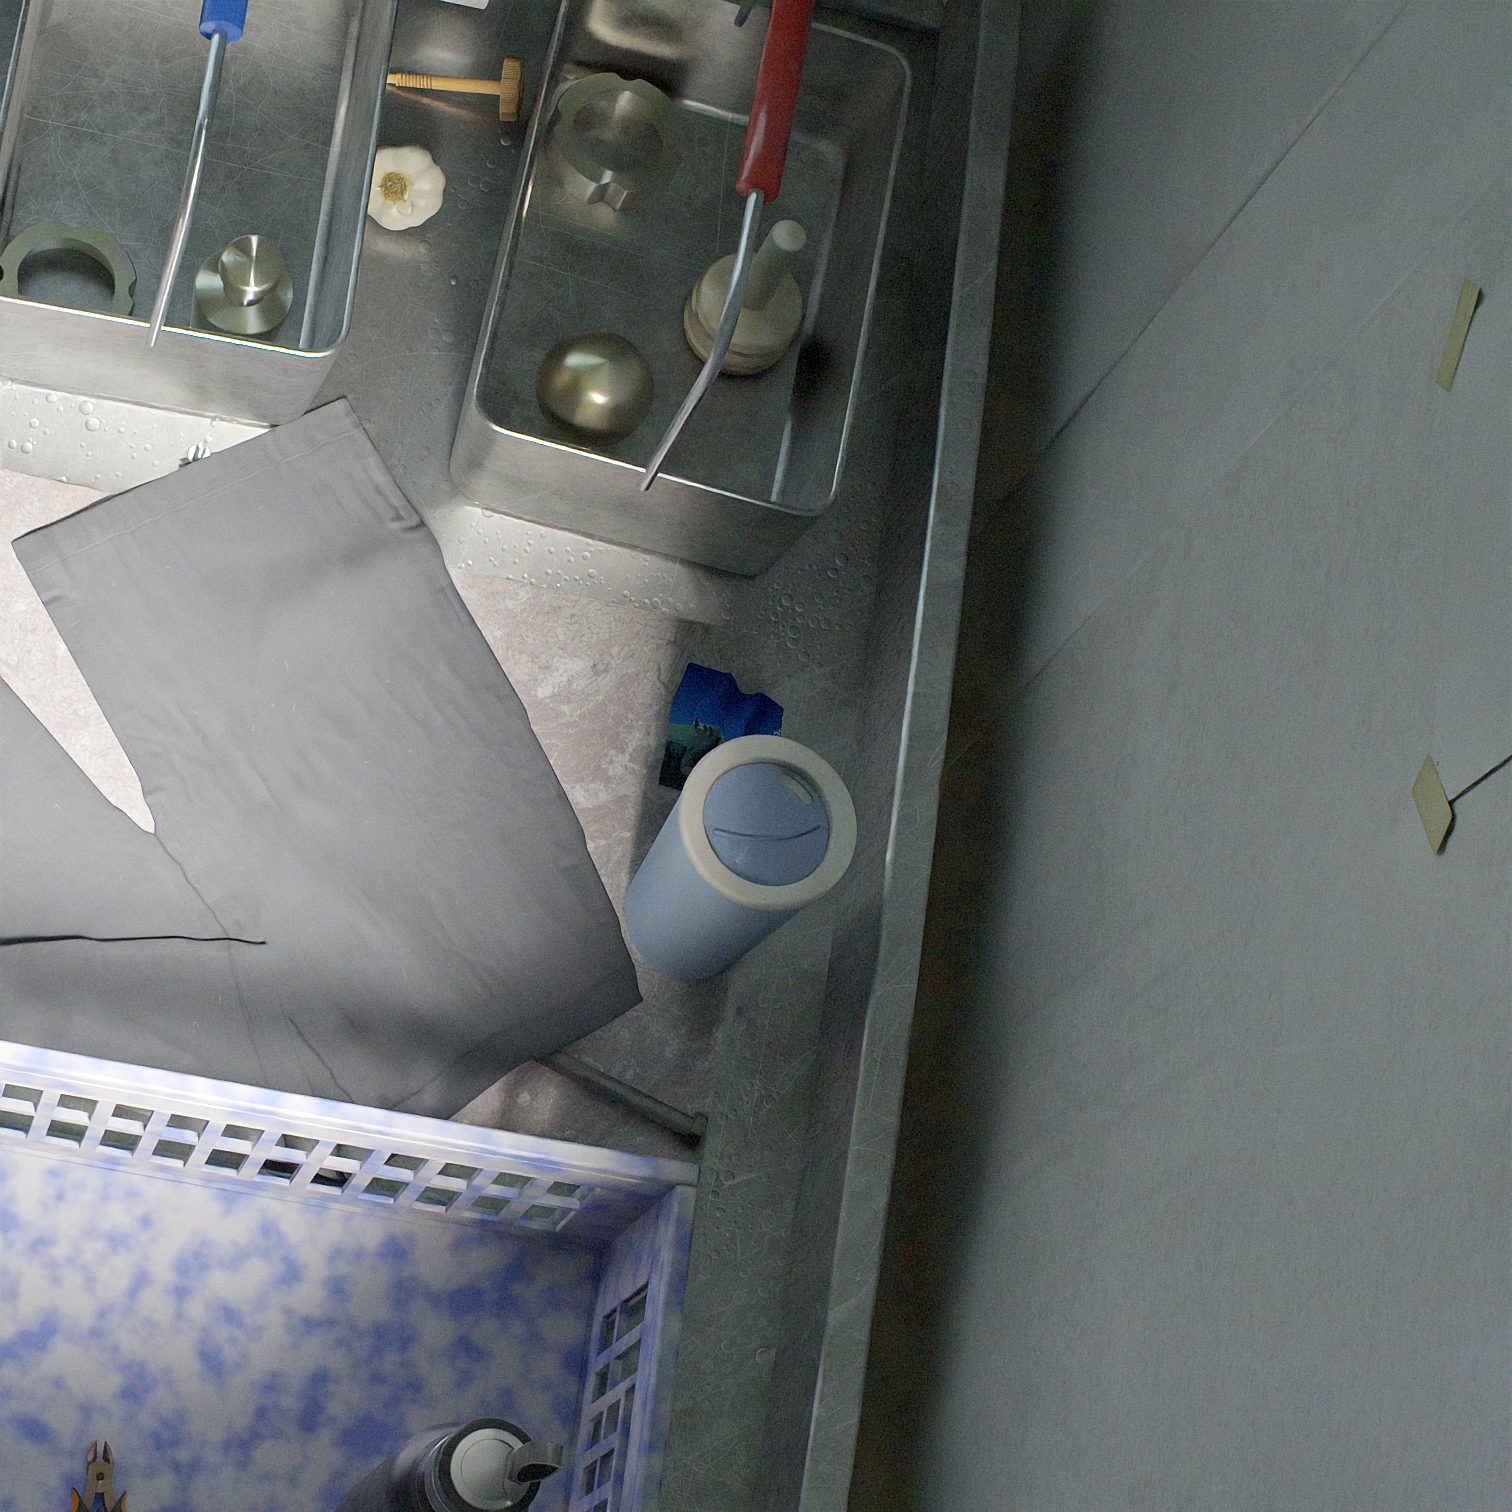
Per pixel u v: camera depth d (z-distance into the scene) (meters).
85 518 2.034
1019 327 2.199
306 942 1.982
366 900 1.986
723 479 2.103
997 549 2.150
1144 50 2.036
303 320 2.092
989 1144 1.917
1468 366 1.455
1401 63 1.603
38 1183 1.914
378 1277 1.927
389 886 1.997
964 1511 1.817
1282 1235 1.475
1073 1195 1.759
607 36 2.134
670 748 2.049
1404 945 1.411
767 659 2.076
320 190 2.118
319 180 2.120
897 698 1.996
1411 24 1.598
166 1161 1.909
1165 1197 1.627
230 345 1.970
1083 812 1.876
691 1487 1.931
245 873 1.987
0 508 2.032
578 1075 1.975
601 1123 1.981
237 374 2.007
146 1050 1.943
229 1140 1.860
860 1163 1.893
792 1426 1.885
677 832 1.869
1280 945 1.550
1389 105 1.610
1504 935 1.316
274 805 2.002
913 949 1.933
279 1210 1.930
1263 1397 1.455
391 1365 1.914
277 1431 1.895
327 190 2.118
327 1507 1.887
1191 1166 1.602
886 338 2.153
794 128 2.176
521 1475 1.652
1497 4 1.493
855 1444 1.850
